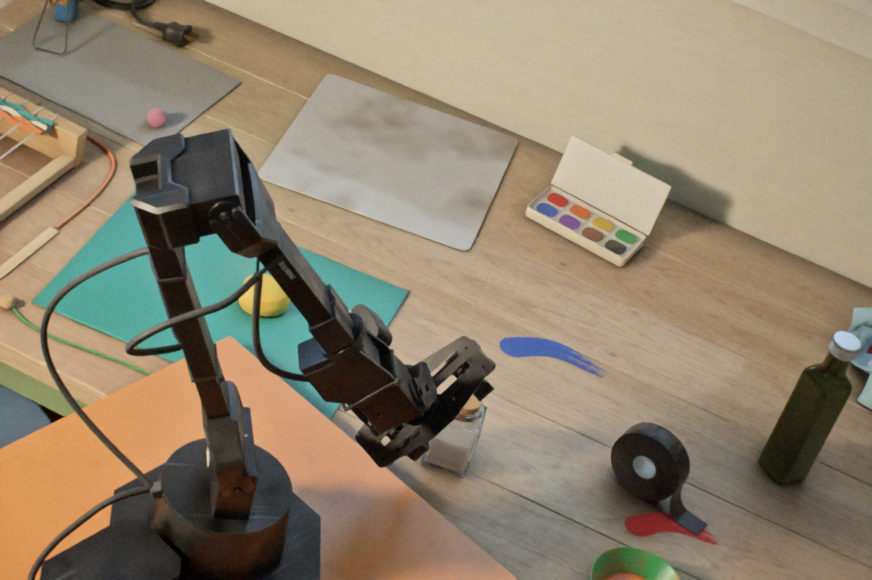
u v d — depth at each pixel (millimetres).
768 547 1735
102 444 1593
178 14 2308
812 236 2175
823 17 1995
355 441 1715
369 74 2300
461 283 1971
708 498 1774
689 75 2123
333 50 2319
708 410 1893
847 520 1799
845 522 1795
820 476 1847
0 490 1515
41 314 1753
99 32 2217
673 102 2152
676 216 2200
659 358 1948
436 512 1629
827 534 1773
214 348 1390
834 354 1718
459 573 1572
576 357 1911
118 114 2075
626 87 2168
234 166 1239
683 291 2067
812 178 2130
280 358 1785
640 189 2107
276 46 2301
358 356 1375
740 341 2013
